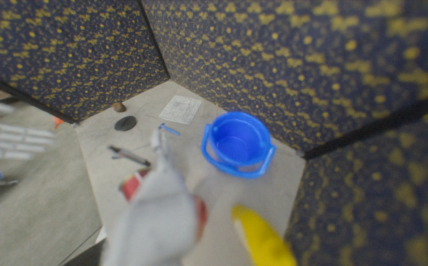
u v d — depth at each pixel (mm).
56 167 1147
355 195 172
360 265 125
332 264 146
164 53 578
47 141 252
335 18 163
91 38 403
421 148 139
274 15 205
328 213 192
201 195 303
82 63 419
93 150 405
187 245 120
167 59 597
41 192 996
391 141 174
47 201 949
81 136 450
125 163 369
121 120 481
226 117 308
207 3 273
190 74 535
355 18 152
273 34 224
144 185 163
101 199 303
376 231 130
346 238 150
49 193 989
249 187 313
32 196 977
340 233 159
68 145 1323
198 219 216
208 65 410
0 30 285
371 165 178
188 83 607
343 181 203
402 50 144
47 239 795
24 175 1101
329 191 216
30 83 358
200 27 330
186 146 406
